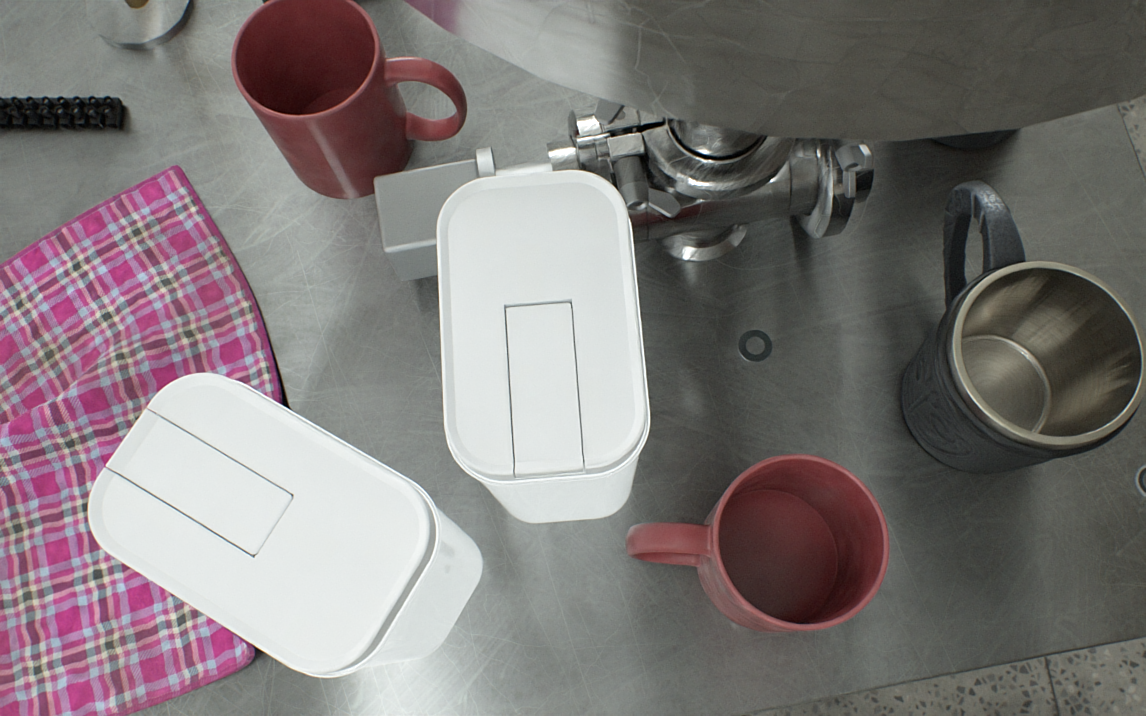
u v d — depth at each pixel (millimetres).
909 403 544
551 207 408
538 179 410
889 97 181
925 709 1192
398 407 570
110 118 617
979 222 490
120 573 545
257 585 369
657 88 189
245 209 607
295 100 607
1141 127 1397
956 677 1201
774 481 520
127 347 569
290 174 613
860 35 163
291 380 576
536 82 626
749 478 481
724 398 566
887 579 535
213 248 597
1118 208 591
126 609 540
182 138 622
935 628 528
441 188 522
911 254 587
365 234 600
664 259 590
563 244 403
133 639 535
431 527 374
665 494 551
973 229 590
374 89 527
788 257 588
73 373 577
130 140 622
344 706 525
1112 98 194
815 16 159
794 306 580
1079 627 526
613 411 384
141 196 608
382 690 527
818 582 532
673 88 188
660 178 490
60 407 550
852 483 458
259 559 372
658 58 180
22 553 549
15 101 618
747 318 579
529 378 389
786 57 171
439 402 570
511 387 388
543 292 398
